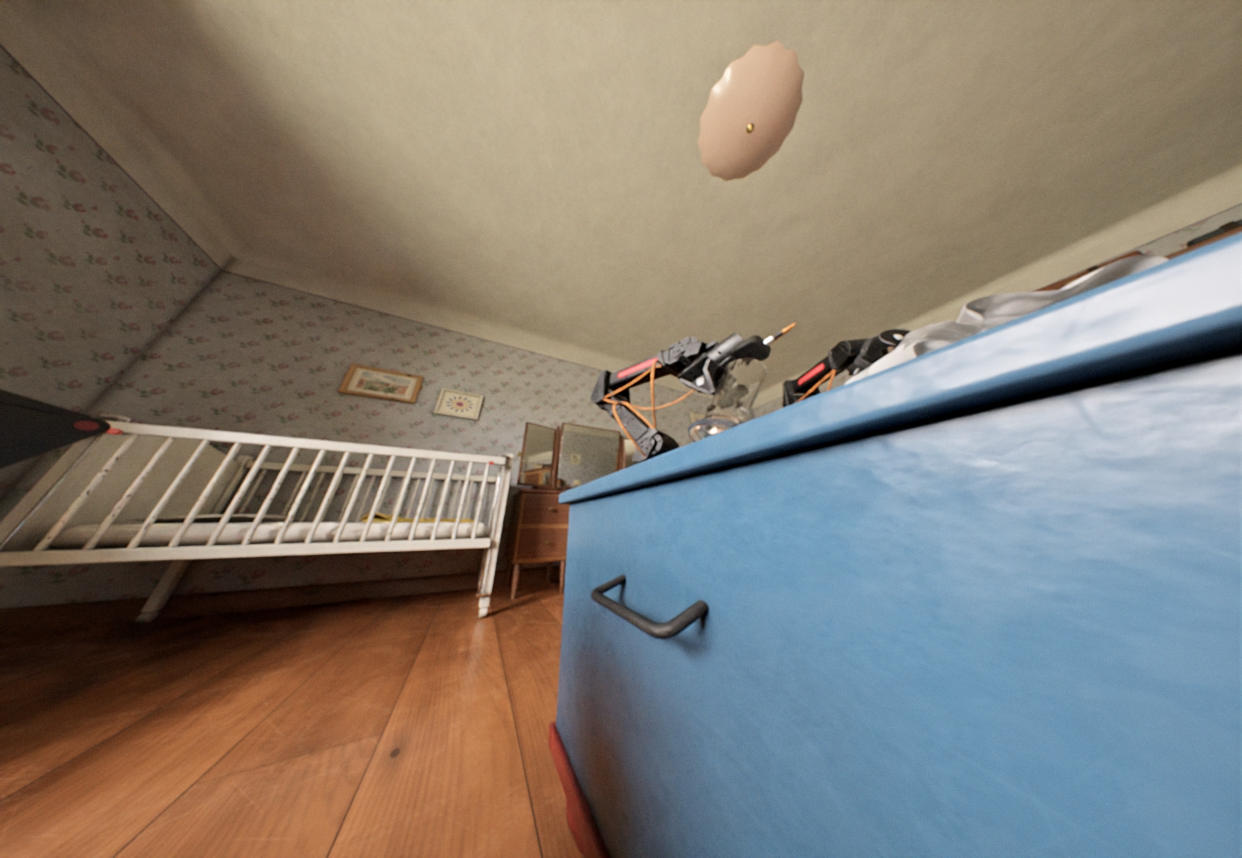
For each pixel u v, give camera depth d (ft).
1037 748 0.249
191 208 4.865
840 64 3.502
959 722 0.288
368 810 1.176
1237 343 0.206
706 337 8.600
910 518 0.349
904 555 0.347
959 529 0.312
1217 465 0.207
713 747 0.533
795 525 0.472
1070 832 0.230
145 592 3.757
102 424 0.632
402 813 1.162
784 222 5.334
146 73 3.522
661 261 6.102
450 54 3.401
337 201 4.923
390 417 5.903
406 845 1.046
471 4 3.076
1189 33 3.302
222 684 2.137
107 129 3.778
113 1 3.040
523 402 7.479
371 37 3.278
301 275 6.197
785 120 3.829
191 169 4.467
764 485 0.538
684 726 0.603
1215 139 4.225
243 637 3.054
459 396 6.720
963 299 7.163
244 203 4.941
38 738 1.600
